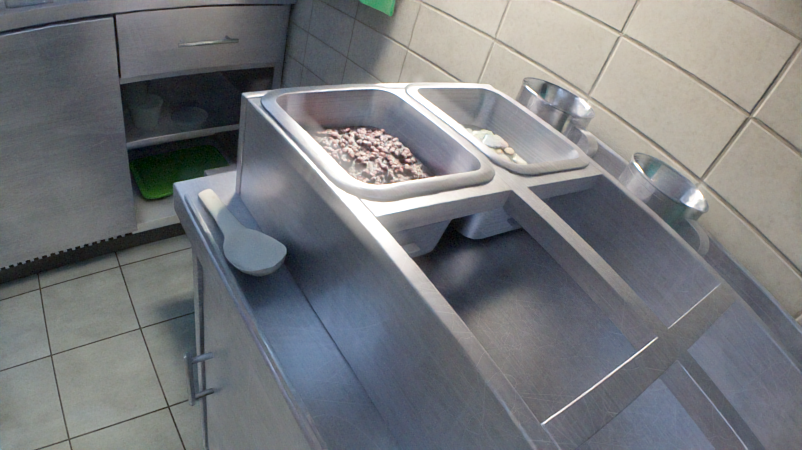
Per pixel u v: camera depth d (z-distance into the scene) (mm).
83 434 1166
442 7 682
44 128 1045
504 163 342
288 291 379
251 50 1147
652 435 316
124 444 1164
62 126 1066
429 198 297
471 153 344
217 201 427
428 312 235
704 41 347
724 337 302
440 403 246
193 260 559
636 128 467
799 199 310
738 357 293
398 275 250
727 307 276
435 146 378
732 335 295
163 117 1361
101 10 890
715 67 348
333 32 989
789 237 330
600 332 385
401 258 254
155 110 1388
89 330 1377
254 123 365
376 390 310
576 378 346
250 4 1044
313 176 304
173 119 1357
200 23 1025
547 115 458
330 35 1004
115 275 1529
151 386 1282
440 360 236
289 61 1218
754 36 296
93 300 1452
